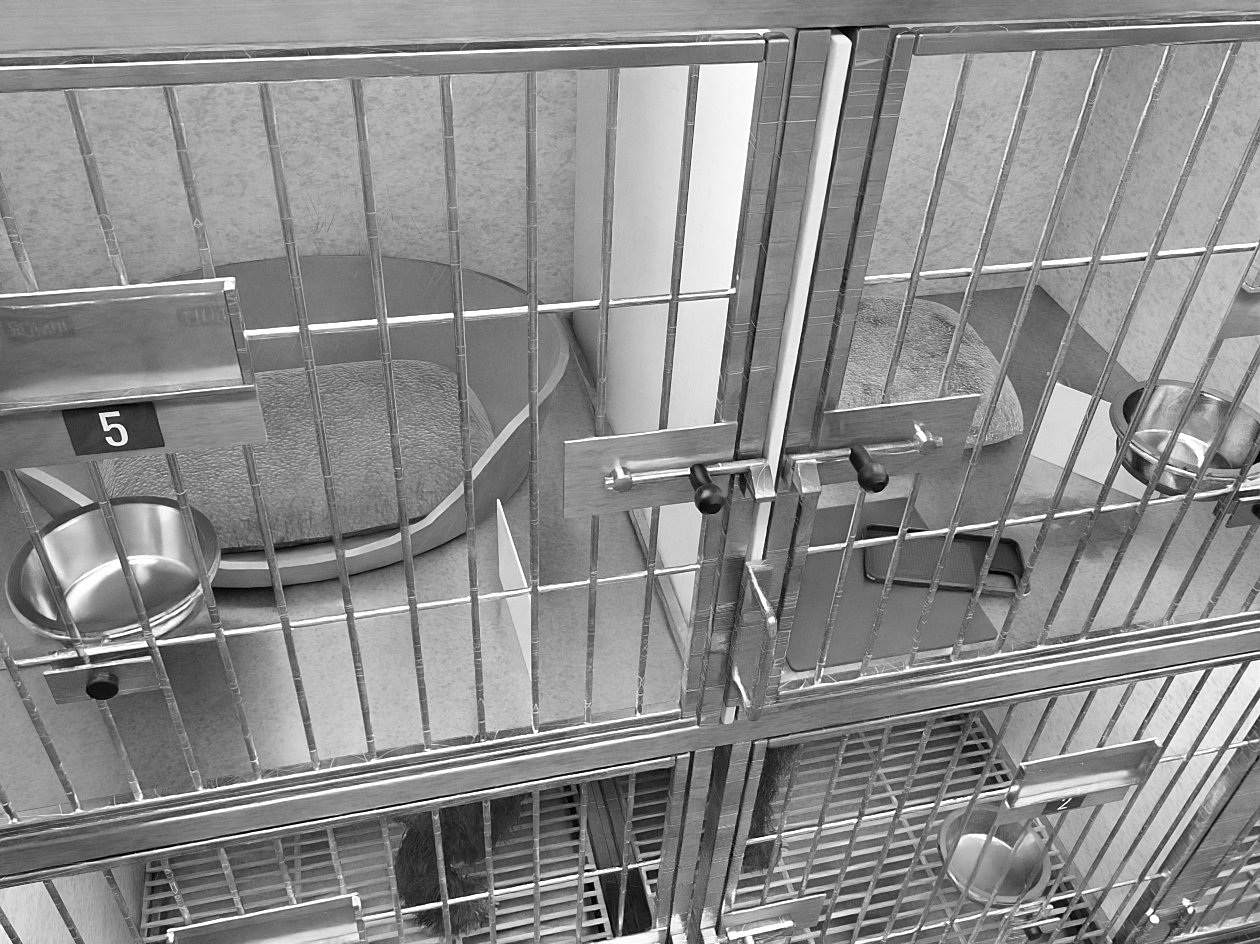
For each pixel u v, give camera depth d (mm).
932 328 1434
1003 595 1141
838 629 1096
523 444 1150
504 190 1357
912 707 1064
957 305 1598
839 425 801
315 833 1799
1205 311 1335
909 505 886
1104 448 1273
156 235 1288
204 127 1224
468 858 1481
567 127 1325
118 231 1274
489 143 1314
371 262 640
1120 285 1477
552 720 1000
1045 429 1305
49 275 1287
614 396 1288
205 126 1224
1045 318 1582
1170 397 1125
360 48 566
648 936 1221
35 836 879
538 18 571
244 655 1040
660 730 992
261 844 1779
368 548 1063
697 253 912
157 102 1196
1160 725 1504
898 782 1928
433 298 1332
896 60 634
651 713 974
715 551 858
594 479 776
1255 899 1790
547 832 1722
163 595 899
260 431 685
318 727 982
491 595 845
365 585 1117
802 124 645
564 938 1683
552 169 1354
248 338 657
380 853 1681
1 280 1277
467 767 958
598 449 760
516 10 565
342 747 967
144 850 926
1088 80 1458
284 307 1332
